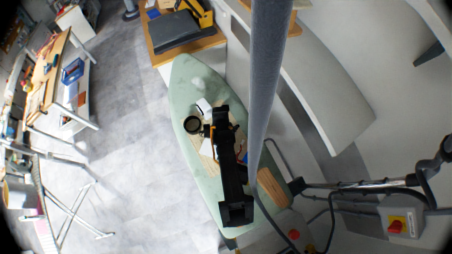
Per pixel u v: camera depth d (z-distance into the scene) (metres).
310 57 0.433
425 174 0.150
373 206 0.467
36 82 0.922
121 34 2.279
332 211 0.588
